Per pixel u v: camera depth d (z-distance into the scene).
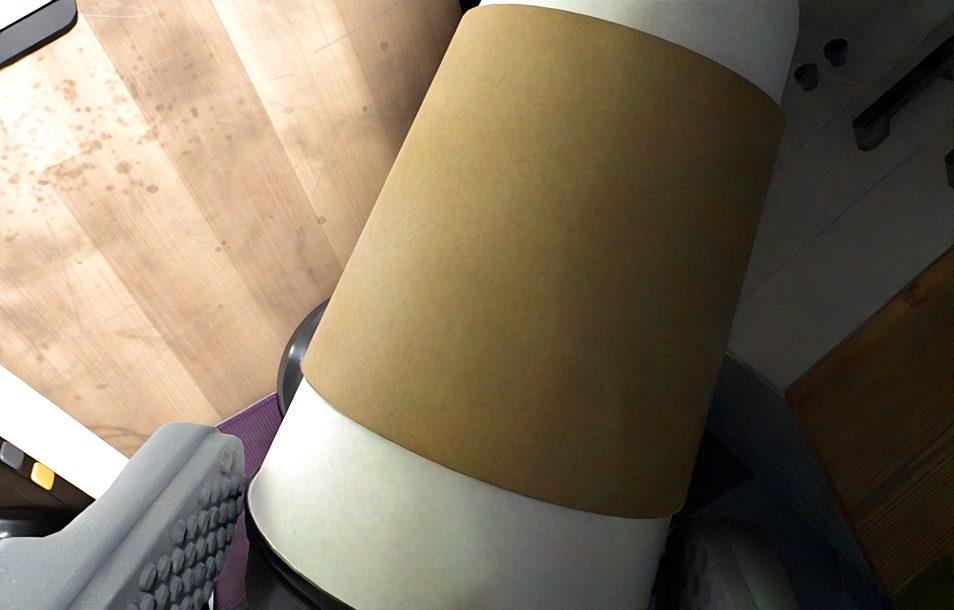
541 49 0.093
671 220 0.093
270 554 0.100
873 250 0.852
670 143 0.092
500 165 0.093
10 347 0.309
